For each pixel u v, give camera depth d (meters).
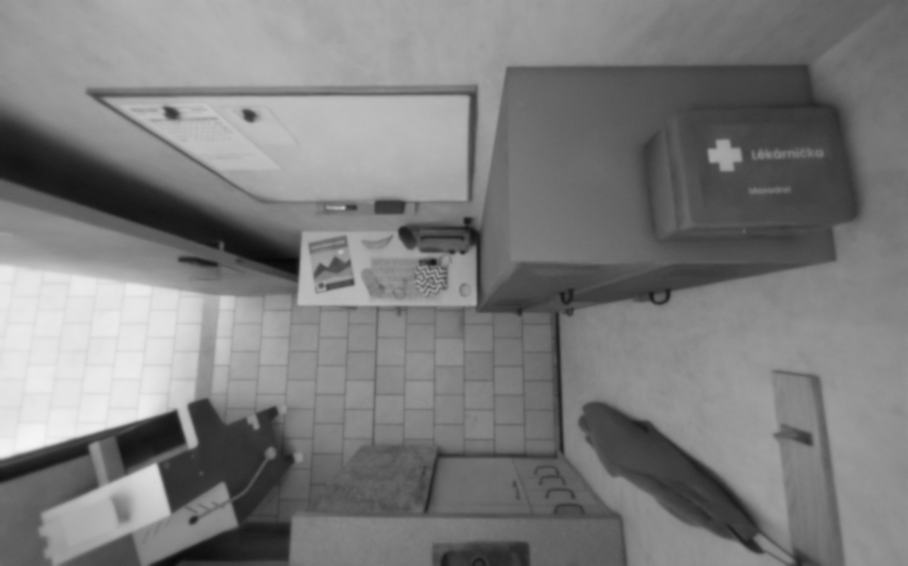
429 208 1.368
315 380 2.315
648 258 0.575
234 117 0.763
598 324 1.606
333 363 2.329
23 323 2.391
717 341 0.852
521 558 1.332
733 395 0.801
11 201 0.692
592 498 1.590
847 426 0.563
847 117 0.563
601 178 0.595
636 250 0.577
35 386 2.331
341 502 1.478
